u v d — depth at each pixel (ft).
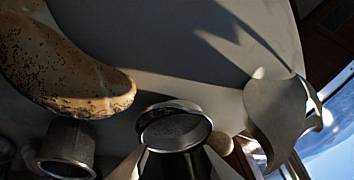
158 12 0.265
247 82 0.527
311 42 2.828
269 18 0.338
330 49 2.405
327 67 2.439
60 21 0.182
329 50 2.425
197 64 0.418
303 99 0.424
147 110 0.386
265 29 0.369
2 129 0.256
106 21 0.236
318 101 0.438
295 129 0.371
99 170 0.584
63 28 0.197
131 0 0.222
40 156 0.258
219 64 0.441
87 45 0.258
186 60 0.396
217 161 0.290
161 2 0.248
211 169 0.284
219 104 0.615
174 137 0.700
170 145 0.664
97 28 0.239
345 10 2.011
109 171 0.614
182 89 0.483
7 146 0.276
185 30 0.321
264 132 0.392
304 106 0.407
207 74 0.462
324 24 2.539
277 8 0.312
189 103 0.510
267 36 0.392
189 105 0.501
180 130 0.676
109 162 0.651
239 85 0.552
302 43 3.031
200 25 0.320
